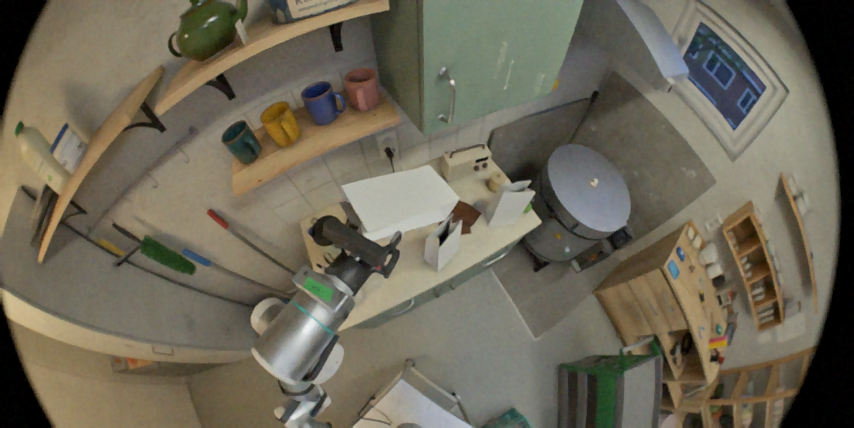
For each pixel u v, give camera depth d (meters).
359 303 0.884
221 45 0.278
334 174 0.955
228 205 0.770
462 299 1.719
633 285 1.167
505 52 0.453
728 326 0.552
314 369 0.345
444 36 0.368
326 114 0.554
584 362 1.261
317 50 0.527
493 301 1.698
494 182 1.041
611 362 0.987
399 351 1.548
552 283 1.729
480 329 1.603
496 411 1.284
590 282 1.699
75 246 0.252
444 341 1.574
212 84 0.382
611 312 1.448
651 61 0.425
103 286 0.363
